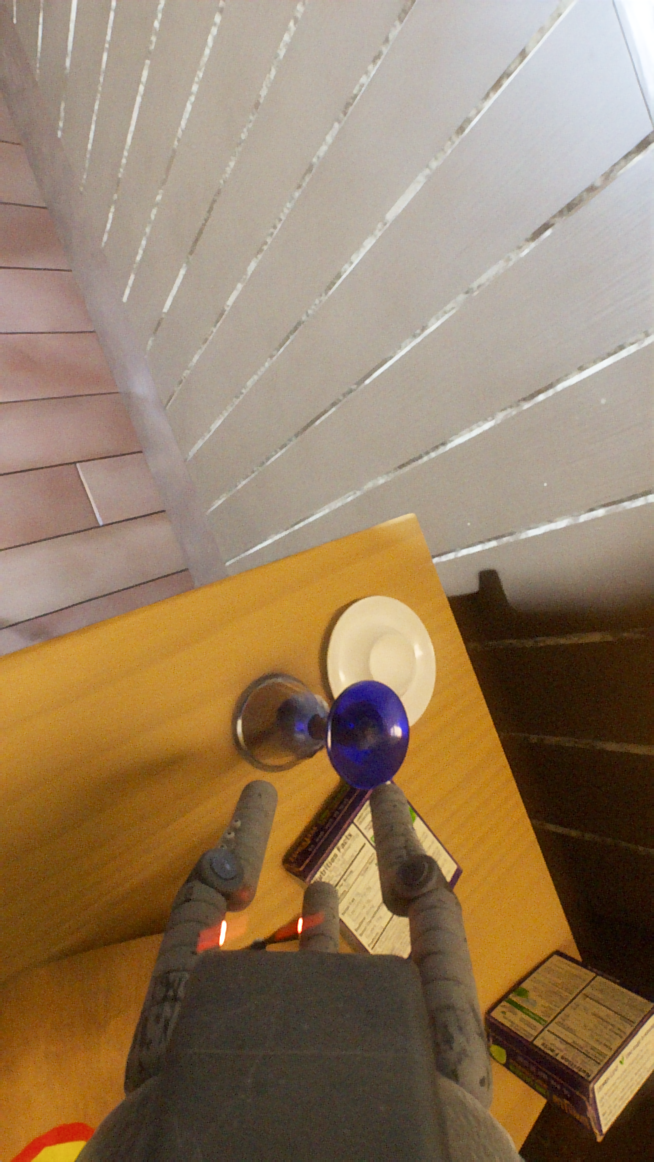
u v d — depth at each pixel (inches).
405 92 15.16
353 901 10.41
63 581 35.01
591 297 13.10
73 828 8.91
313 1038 2.36
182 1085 2.17
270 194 20.72
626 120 11.51
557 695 17.62
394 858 5.84
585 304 13.25
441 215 15.46
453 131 14.44
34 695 8.94
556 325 13.94
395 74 15.23
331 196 18.39
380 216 17.09
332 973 2.68
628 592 14.68
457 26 13.56
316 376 21.95
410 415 18.73
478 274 15.14
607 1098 11.04
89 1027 8.15
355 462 21.79
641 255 12.06
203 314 27.31
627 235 12.15
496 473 16.75
